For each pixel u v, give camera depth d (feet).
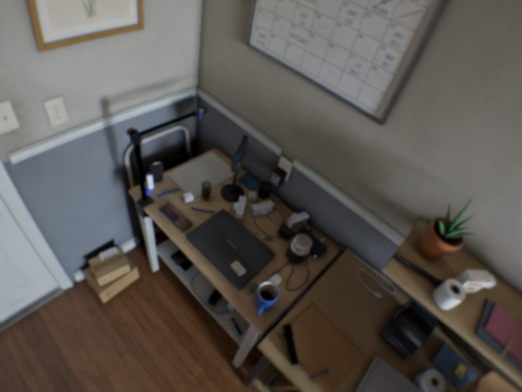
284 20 3.460
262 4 3.554
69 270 5.627
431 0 2.373
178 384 5.103
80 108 3.892
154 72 4.421
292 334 3.392
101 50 3.619
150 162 5.541
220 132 5.401
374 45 2.904
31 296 5.234
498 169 2.637
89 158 4.489
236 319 5.369
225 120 5.142
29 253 4.650
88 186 4.797
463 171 2.881
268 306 3.621
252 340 4.166
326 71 3.407
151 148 5.343
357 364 3.374
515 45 2.117
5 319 5.008
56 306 5.550
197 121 5.750
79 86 3.695
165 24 4.050
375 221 3.875
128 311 5.786
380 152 3.439
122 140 4.759
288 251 4.322
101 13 3.305
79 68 3.551
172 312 5.940
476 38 2.297
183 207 4.611
